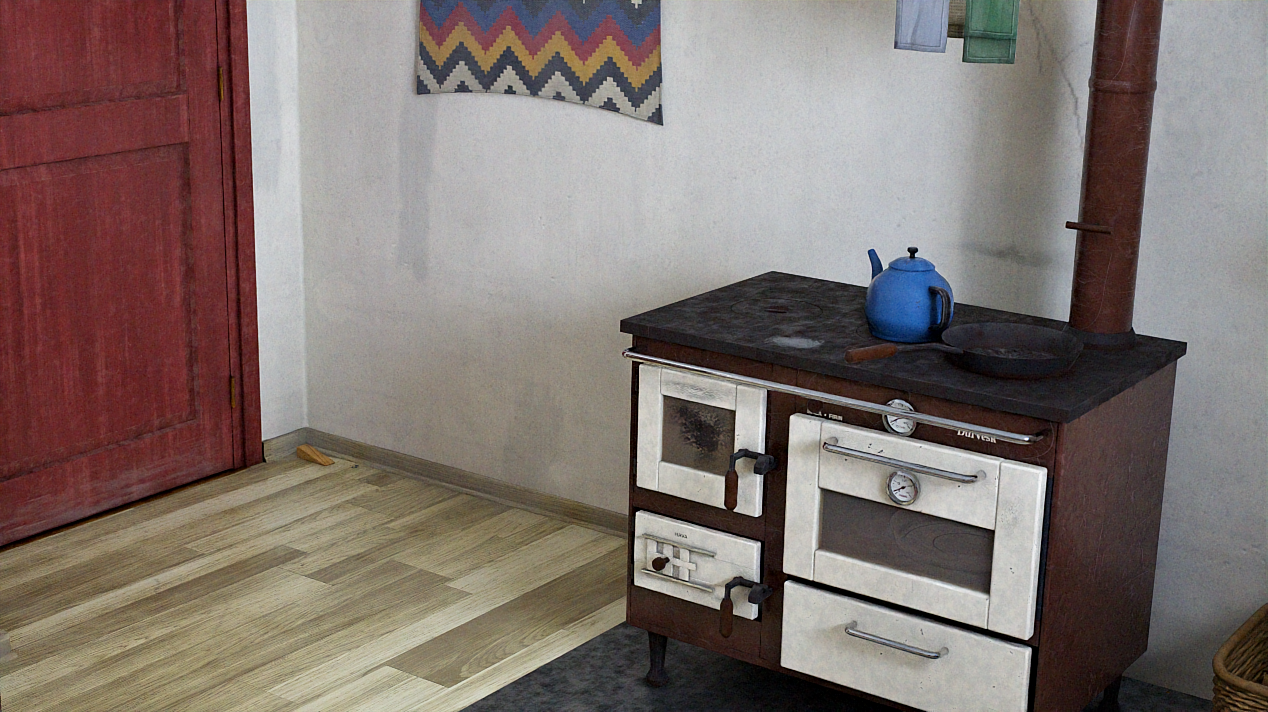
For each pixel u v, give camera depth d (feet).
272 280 16.986
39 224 14.806
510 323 15.888
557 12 14.826
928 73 13.099
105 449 15.762
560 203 15.294
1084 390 10.771
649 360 11.788
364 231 16.679
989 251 13.108
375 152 16.393
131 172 15.465
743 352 11.602
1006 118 12.825
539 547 15.319
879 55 13.295
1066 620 11.091
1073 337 11.375
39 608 13.917
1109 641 11.808
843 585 11.479
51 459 15.350
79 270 15.206
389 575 14.673
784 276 13.436
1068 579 10.995
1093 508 11.133
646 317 12.200
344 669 13.011
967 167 13.074
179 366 16.270
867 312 11.823
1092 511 11.128
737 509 11.868
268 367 17.138
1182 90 12.067
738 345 11.613
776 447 11.686
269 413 17.256
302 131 16.871
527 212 15.521
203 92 15.924
